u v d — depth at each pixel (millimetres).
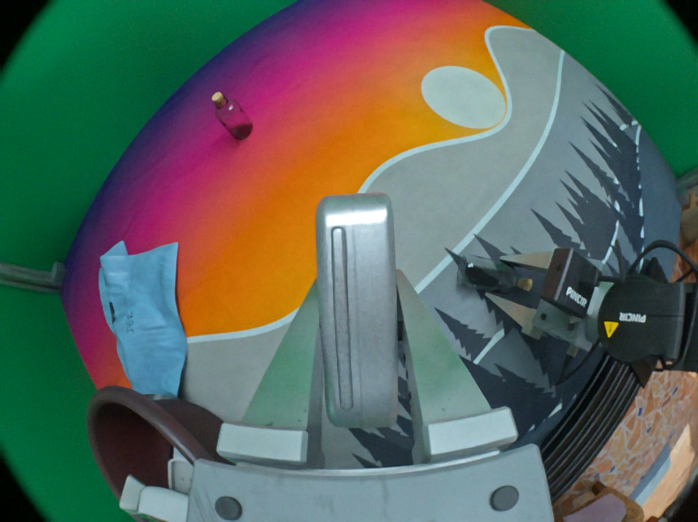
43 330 299
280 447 63
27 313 265
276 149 399
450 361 88
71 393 286
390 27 430
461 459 60
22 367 180
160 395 356
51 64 125
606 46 276
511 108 381
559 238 344
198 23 355
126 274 377
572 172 356
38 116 171
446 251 356
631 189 340
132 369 329
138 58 310
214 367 357
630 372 264
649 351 91
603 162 353
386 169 379
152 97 415
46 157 247
